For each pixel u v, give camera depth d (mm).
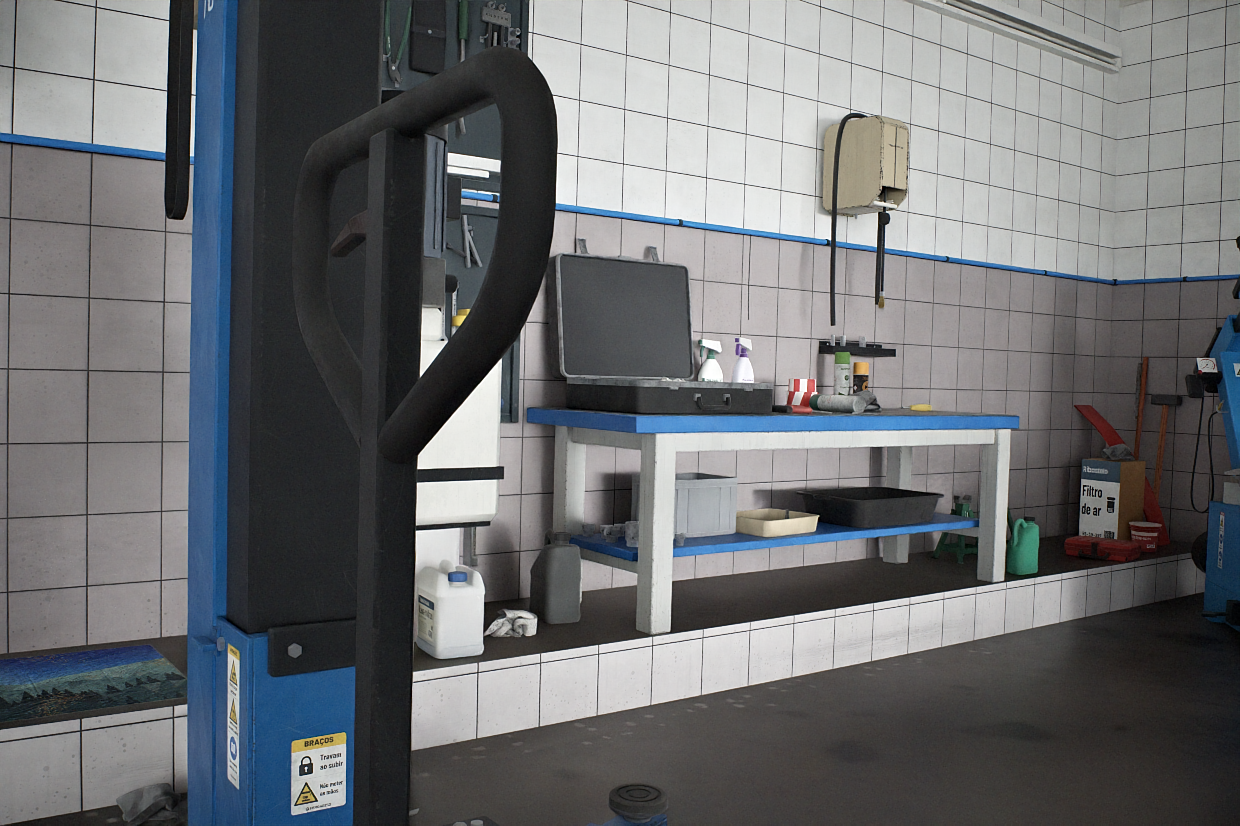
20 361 2886
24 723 2339
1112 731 3164
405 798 760
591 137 3931
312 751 1717
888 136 4353
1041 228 5579
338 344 855
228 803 1737
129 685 2644
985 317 5332
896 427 3993
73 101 2932
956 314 5198
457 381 652
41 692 2561
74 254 2953
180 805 2385
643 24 4044
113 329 3021
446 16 3557
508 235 585
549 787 2644
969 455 5305
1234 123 5451
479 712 2986
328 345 854
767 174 4441
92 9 2947
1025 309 5525
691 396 3513
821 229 4637
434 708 2905
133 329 3053
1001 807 2578
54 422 2943
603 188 3972
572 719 3169
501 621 3273
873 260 4837
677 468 4233
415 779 2668
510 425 3788
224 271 1775
